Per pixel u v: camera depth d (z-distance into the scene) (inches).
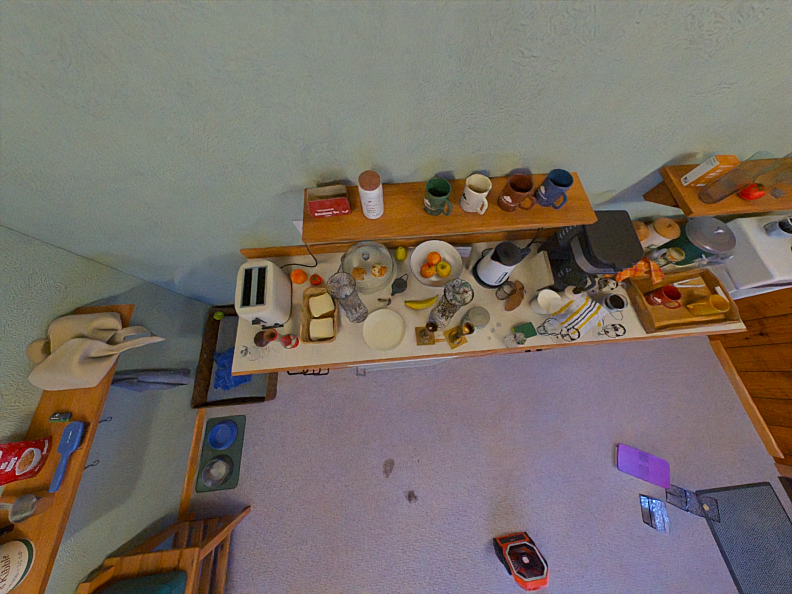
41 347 39.76
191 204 36.52
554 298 46.04
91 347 39.58
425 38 20.86
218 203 36.76
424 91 24.70
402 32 20.38
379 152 30.80
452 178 36.00
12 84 21.67
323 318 45.59
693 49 23.46
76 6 17.76
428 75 23.42
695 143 33.94
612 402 74.67
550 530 63.98
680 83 26.26
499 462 69.01
